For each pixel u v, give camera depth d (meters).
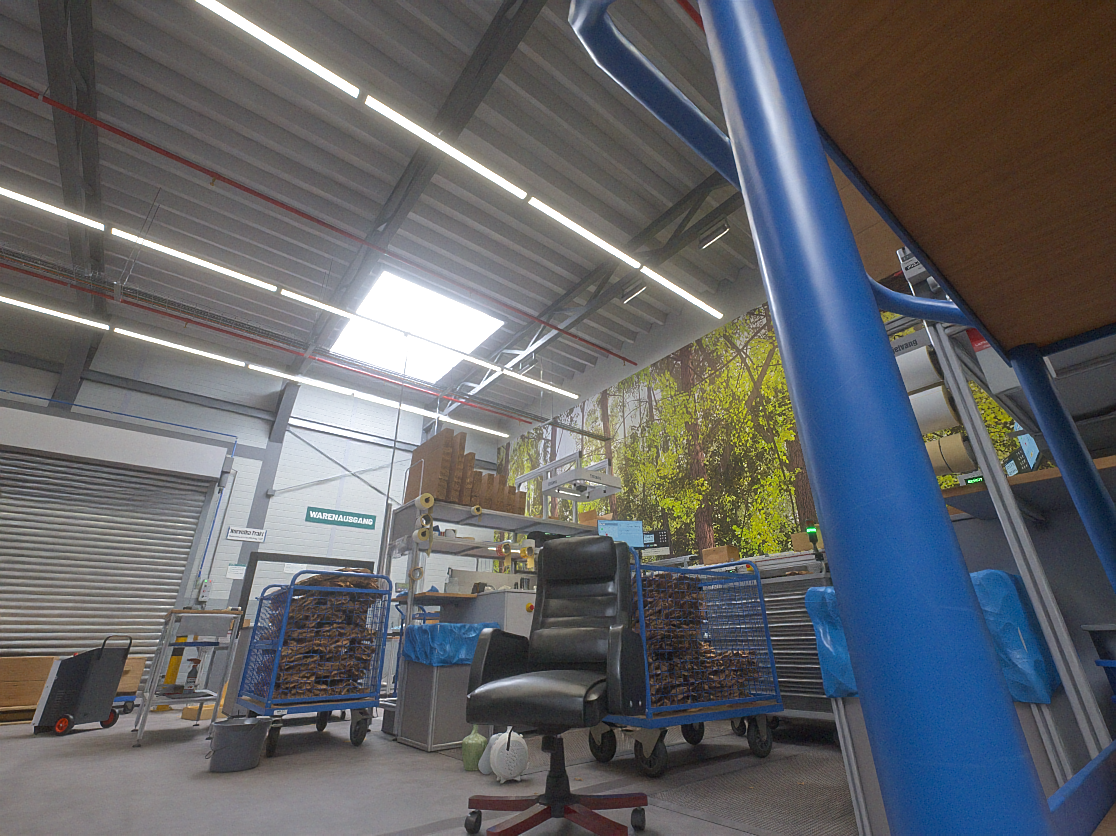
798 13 0.237
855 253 0.132
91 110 4.311
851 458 0.108
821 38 0.247
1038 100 0.277
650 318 7.361
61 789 2.416
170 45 4.013
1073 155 0.309
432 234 5.924
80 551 6.020
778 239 0.137
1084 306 0.451
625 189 5.393
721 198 5.465
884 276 1.759
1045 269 0.405
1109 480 1.276
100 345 6.897
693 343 6.932
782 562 4.589
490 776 2.543
